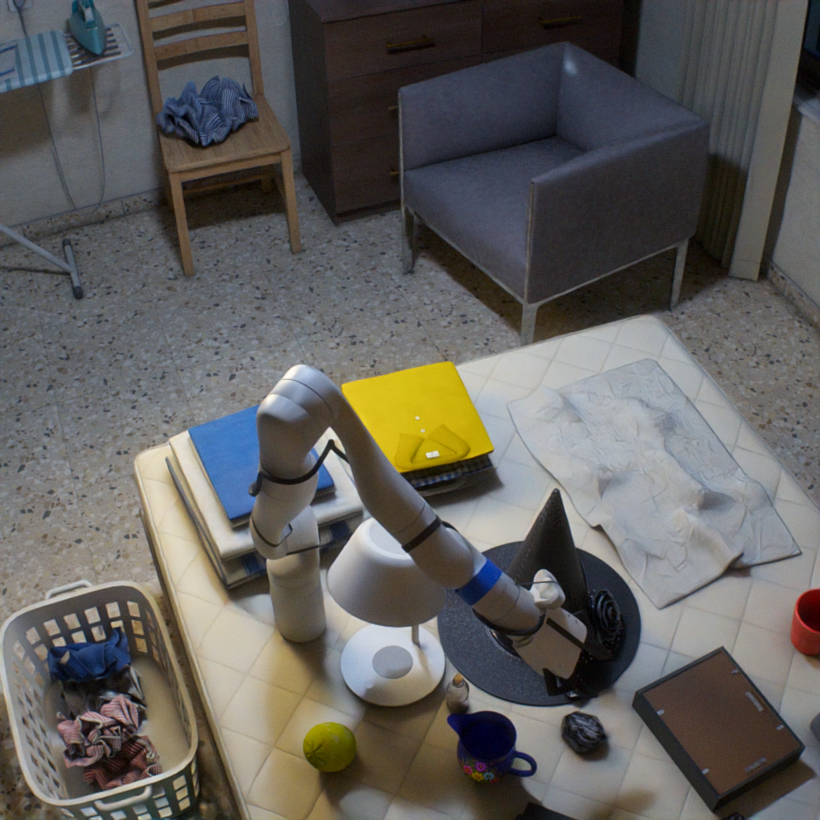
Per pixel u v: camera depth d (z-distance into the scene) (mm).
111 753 2339
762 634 2003
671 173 3154
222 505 2100
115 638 2552
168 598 2379
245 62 3879
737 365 3417
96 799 2105
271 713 1912
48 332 3606
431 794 1791
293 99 4060
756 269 3675
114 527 2982
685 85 3629
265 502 1662
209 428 2230
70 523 2994
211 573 2143
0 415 3317
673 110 3189
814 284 3502
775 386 3344
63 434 3250
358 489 1529
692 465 2320
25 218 3960
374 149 3816
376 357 3472
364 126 3735
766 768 1740
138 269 3848
